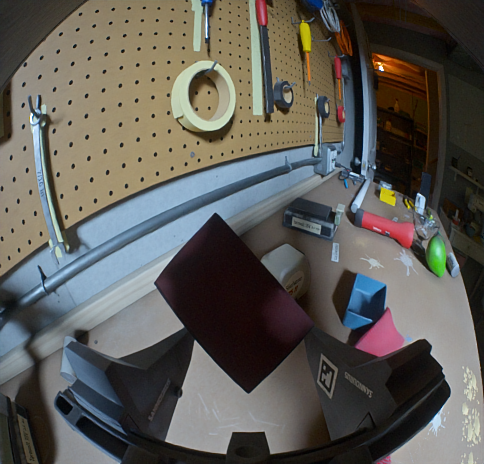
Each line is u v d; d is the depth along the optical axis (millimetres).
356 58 1044
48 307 157
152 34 160
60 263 177
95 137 169
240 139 363
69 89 109
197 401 164
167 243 334
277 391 175
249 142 383
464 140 609
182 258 101
